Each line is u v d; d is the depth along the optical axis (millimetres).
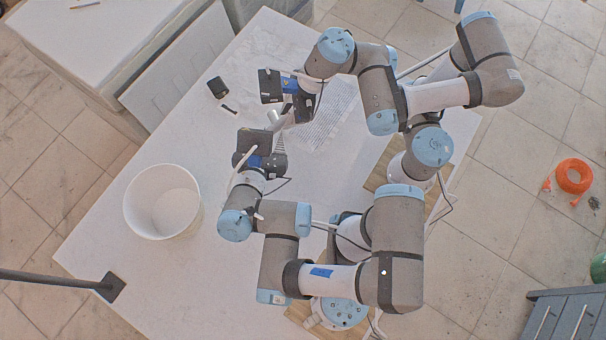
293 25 1181
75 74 1170
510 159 1941
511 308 1668
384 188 531
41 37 1232
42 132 2051
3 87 2174
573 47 2212
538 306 1493
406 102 620
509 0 2354
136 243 937
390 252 490
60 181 1940
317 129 1044
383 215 516
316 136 1036
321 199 971
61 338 1652
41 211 1881
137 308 878
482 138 1994
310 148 1023
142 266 915
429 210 940
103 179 1940
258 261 916
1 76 2206
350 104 1071
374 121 624
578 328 1125
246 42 1159
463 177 1910
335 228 711
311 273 563
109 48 1203
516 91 590
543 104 2062
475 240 1790
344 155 1015
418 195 520
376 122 621
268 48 1149
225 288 894
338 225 719
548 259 1745
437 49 2208
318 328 844
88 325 1674
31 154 2002
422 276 489
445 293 1703
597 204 1837
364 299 503
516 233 1797
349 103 1073
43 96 2141
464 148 1016
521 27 2269
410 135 824
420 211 514
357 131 1040
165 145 1035
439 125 823
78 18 1257
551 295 1477
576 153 1947
